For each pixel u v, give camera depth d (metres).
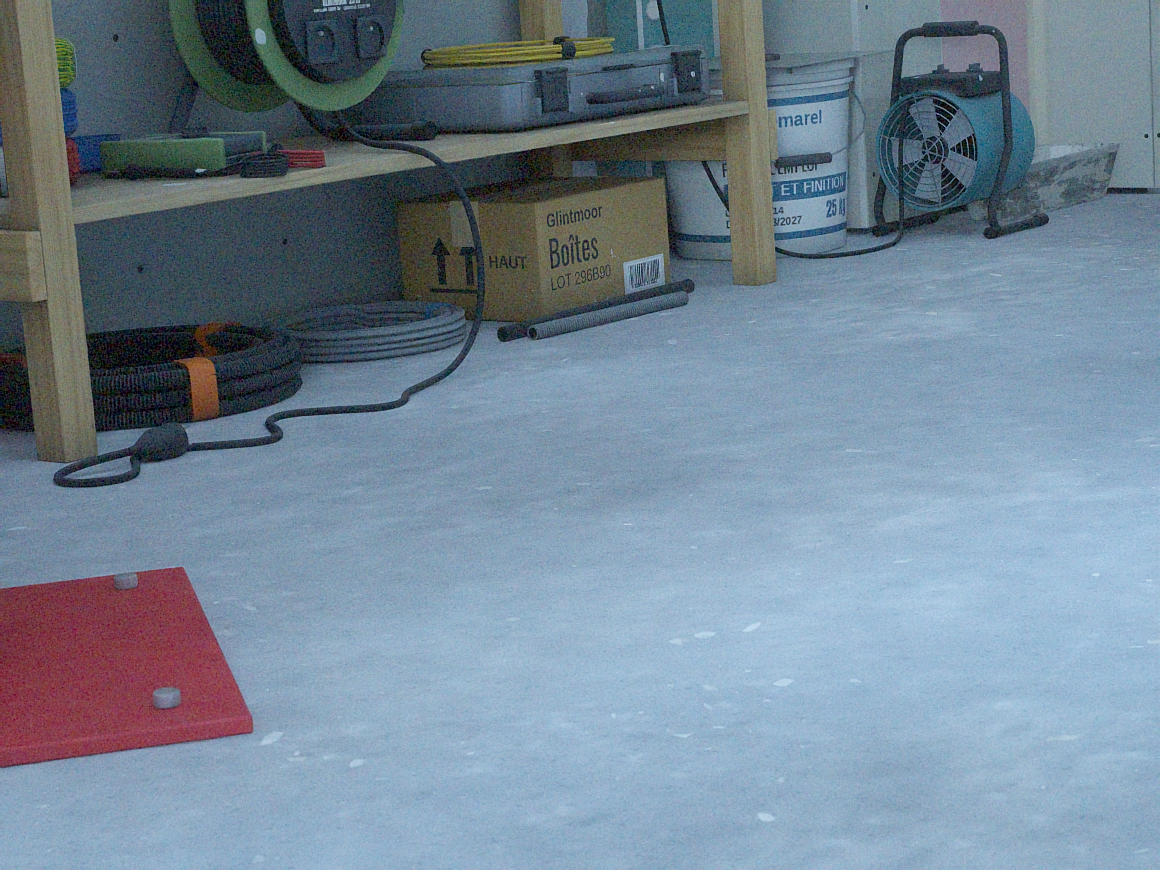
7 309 3.088
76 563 2.180
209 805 1.528
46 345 2.610
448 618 1.917
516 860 1.401
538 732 1.625
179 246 3.298
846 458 2.391
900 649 1.754
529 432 2.625
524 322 3.264
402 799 1.514
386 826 1.469
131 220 3.232
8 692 1.754
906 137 4.067
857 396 2.699
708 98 3.819
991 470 2.296
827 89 3.841
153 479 2.516
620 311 3.341
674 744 1.582
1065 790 1.451
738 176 3.569
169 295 3.290
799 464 2.378
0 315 3.080
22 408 2.822
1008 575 1.930
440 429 2.675
